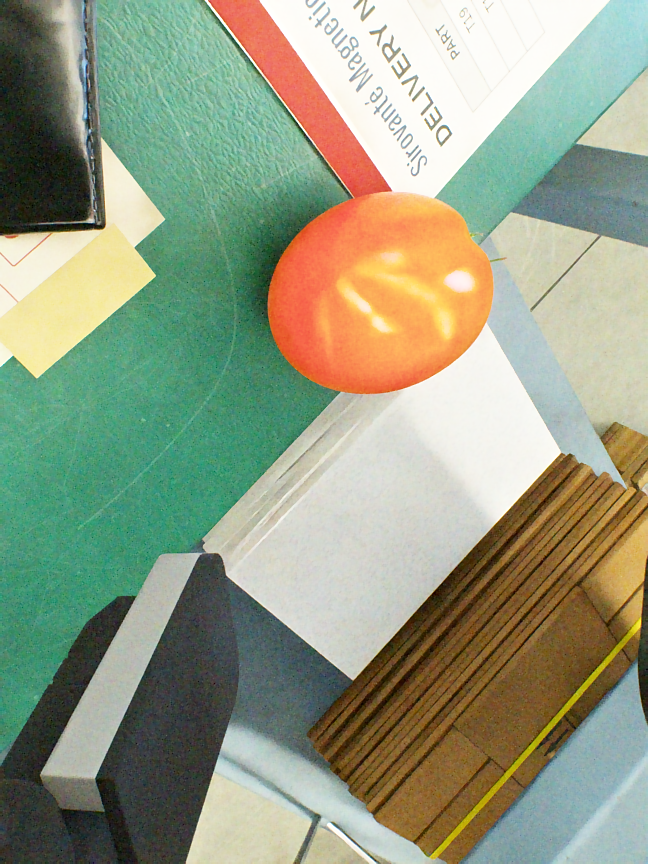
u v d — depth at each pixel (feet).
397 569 2.158
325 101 0.819
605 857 0.922
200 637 0.308
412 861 3.133
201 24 0.735
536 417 2.221
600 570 2.356
